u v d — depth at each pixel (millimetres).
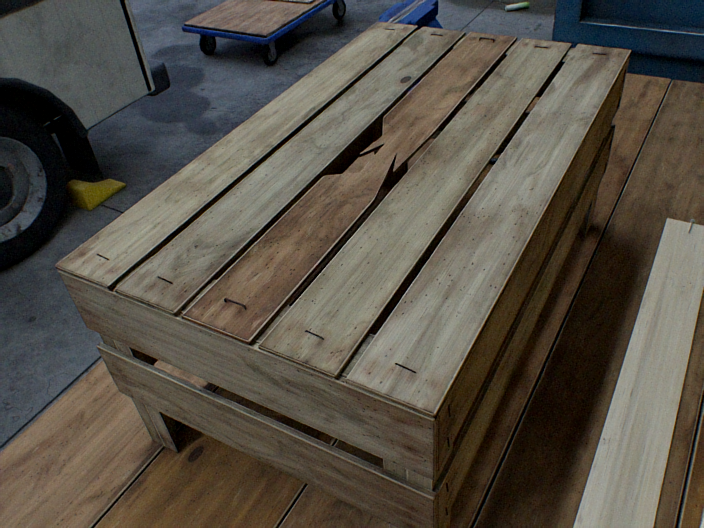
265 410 607
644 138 928
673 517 495
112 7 2265
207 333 395
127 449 585
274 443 445
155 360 565
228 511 530
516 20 3687
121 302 430
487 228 439
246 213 478
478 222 445
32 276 2218
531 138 526
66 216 2493
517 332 484
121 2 2292
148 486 554
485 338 385
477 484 530
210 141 2868
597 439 553
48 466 578
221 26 3433
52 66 2127
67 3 2112
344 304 393
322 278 413
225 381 424
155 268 436
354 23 3871
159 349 445
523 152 511
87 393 641
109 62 2318
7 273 2243
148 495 548
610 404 579
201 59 3631
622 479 518
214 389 633
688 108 982
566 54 658
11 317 2062
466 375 366
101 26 2248
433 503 383
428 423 332
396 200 474
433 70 645
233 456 571
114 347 498
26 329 2012
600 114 570
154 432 574
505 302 411
